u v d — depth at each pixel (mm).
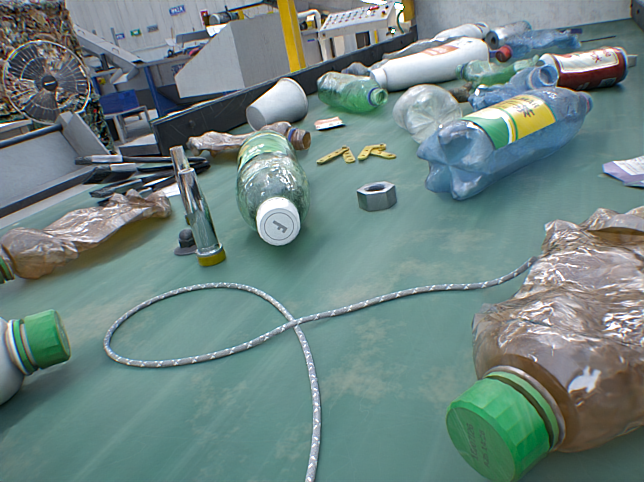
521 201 408
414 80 1022
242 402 247
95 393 276
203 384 266
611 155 467
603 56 704
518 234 356
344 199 492
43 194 750
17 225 637
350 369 255
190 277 393
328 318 302
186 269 408
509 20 1847
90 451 234
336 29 5210
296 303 326
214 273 391
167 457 222
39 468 230
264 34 1929
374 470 196
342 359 263
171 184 671
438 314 284
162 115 7098
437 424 211
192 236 441
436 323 277
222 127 960
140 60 7727
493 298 289
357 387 241
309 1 5975
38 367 293
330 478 196
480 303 286
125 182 622
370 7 5230
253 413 238
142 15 10388
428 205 437
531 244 339
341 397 237
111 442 238
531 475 180
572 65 701
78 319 362
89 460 229
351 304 312
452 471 189
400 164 565
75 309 379
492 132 416
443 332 268
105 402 267
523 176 459
